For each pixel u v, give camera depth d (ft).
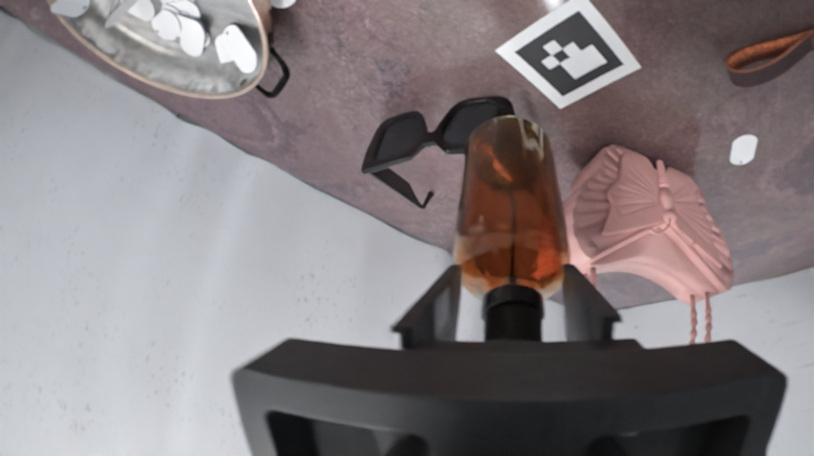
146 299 0.973
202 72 0.923
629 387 0.165
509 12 0.785
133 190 1.027
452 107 1.057
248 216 1.348
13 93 0.577
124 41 0.757
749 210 1.343
